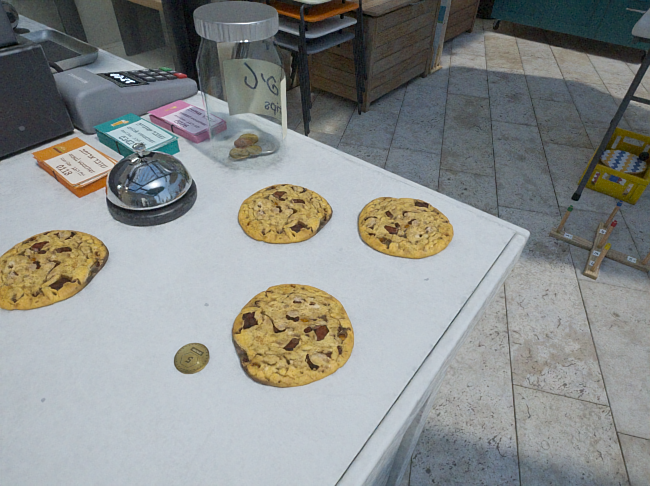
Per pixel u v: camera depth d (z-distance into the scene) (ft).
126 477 0.788
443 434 3.705
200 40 7.018
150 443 0.834
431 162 7.015
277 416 0.882
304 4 6.001
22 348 0.982
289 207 1.350
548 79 9.880
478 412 3.863
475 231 1.343
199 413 0.882
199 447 0.832
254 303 1.070
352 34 7.126
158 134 1.602
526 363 4.256
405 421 0.899
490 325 4.591
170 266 1.189
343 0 6.787
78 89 1.620
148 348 0.992
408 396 0.924
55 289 1.077
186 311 1.075
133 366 0.957
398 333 1.046
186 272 1.174
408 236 1.266
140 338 1.012
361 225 1.315
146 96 1.813
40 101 1.554
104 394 0.906
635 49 11.709
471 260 1.245
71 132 1.722
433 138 7.620
